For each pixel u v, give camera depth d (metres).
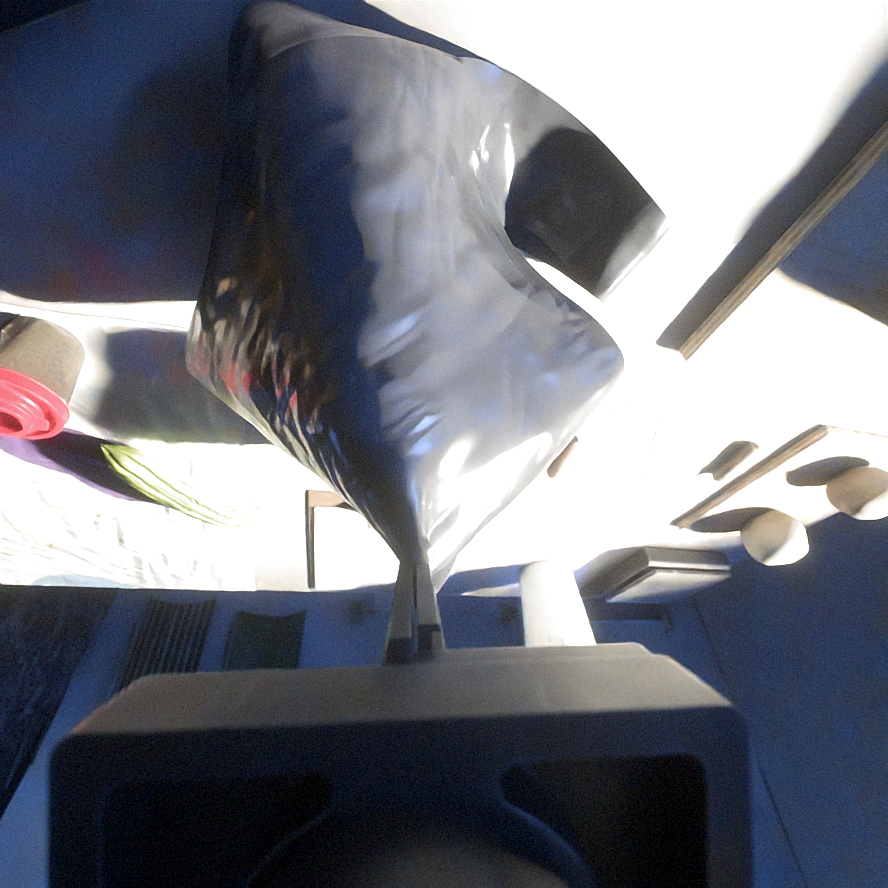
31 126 0.230
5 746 1.153
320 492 0.526
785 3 0.213
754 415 0.473
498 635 1.858
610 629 3.624
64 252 0.282
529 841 0.064
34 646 1.277
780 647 1.837
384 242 0.170
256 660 1.494
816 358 0.387
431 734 0.065
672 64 0.229
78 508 0.520
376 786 0.065
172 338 0.339
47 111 0.225
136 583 0.703
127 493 0.502
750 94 0.242
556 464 0.498
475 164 0.229
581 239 0.274
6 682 1.218
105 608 1.388
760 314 0.343
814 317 0.350
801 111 0.250
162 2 0.198
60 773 0.062
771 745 1.828
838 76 0.238
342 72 0.177
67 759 0.062
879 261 0.313
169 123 0.233
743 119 0.251
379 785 0.065
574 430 0.229
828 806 1.618
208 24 0.204
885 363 0.399
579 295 0.336
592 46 0.221
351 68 0.178
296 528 0.600
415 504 0.159
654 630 3.184
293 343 0.171
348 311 0.163
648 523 0.668
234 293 0.193
